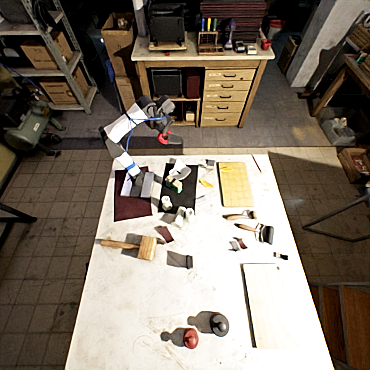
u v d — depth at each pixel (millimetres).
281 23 3861
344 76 2198
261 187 1169
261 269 914
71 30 2324
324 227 1884
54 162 2330
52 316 1518
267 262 945
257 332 789
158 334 800
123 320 825
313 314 833
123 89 2340
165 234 1015
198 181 1195
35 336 1453
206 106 2302
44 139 2533
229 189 1146
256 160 1279
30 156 2382
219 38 1847
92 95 2835
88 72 2783
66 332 1464
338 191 2095
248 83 2044
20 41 3309
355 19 2318
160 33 1691
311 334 797
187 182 1190
